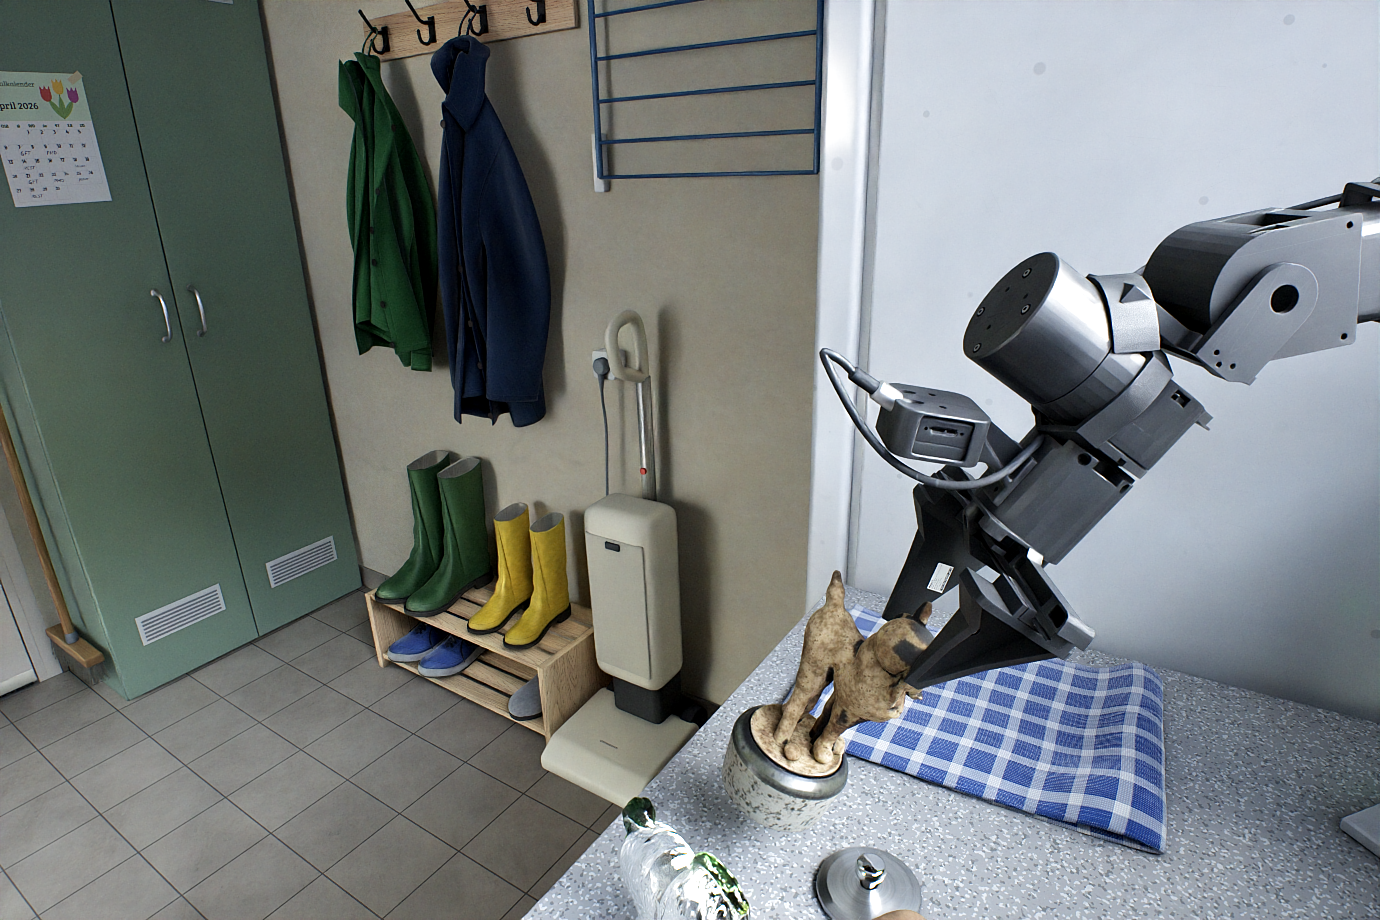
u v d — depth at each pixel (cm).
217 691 216.3
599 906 48.7
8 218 169.4
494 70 172.5
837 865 50.5
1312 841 51.3
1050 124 65.0
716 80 144.9
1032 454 38.7
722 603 184.8
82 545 194.2
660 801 57.2
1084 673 69.3
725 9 139.6
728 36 140.9
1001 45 65.1
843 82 73.2
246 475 229.0
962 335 74.7
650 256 165.3
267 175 218.6
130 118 186.6
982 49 66.0
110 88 181.7
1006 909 47.7
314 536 252.1
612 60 155.5
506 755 191.1
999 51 65.3
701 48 144.4
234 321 218.2
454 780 183.0
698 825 54.9
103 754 191.1
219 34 200.3
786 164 142.7
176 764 188.0
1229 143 58.6
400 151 191.4
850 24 71.2
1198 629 70.9
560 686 190.6
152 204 195.3
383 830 168.4
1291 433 62.3
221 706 209.9
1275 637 67.5
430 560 221.6
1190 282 35.0
